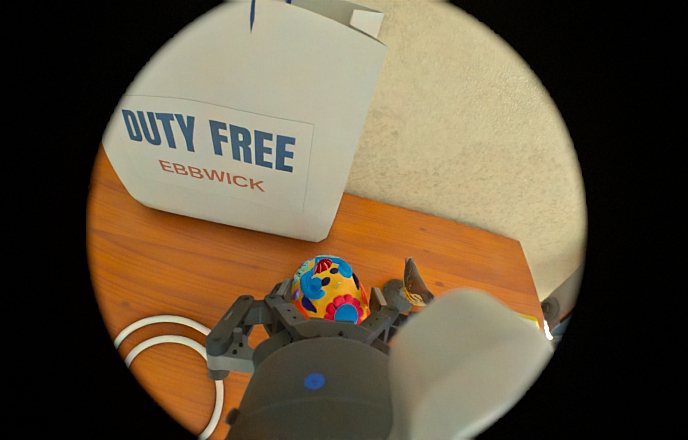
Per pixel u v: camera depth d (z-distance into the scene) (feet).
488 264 1.189
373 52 0.396
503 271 1.187
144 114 0.504
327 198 0.717
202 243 0.887
